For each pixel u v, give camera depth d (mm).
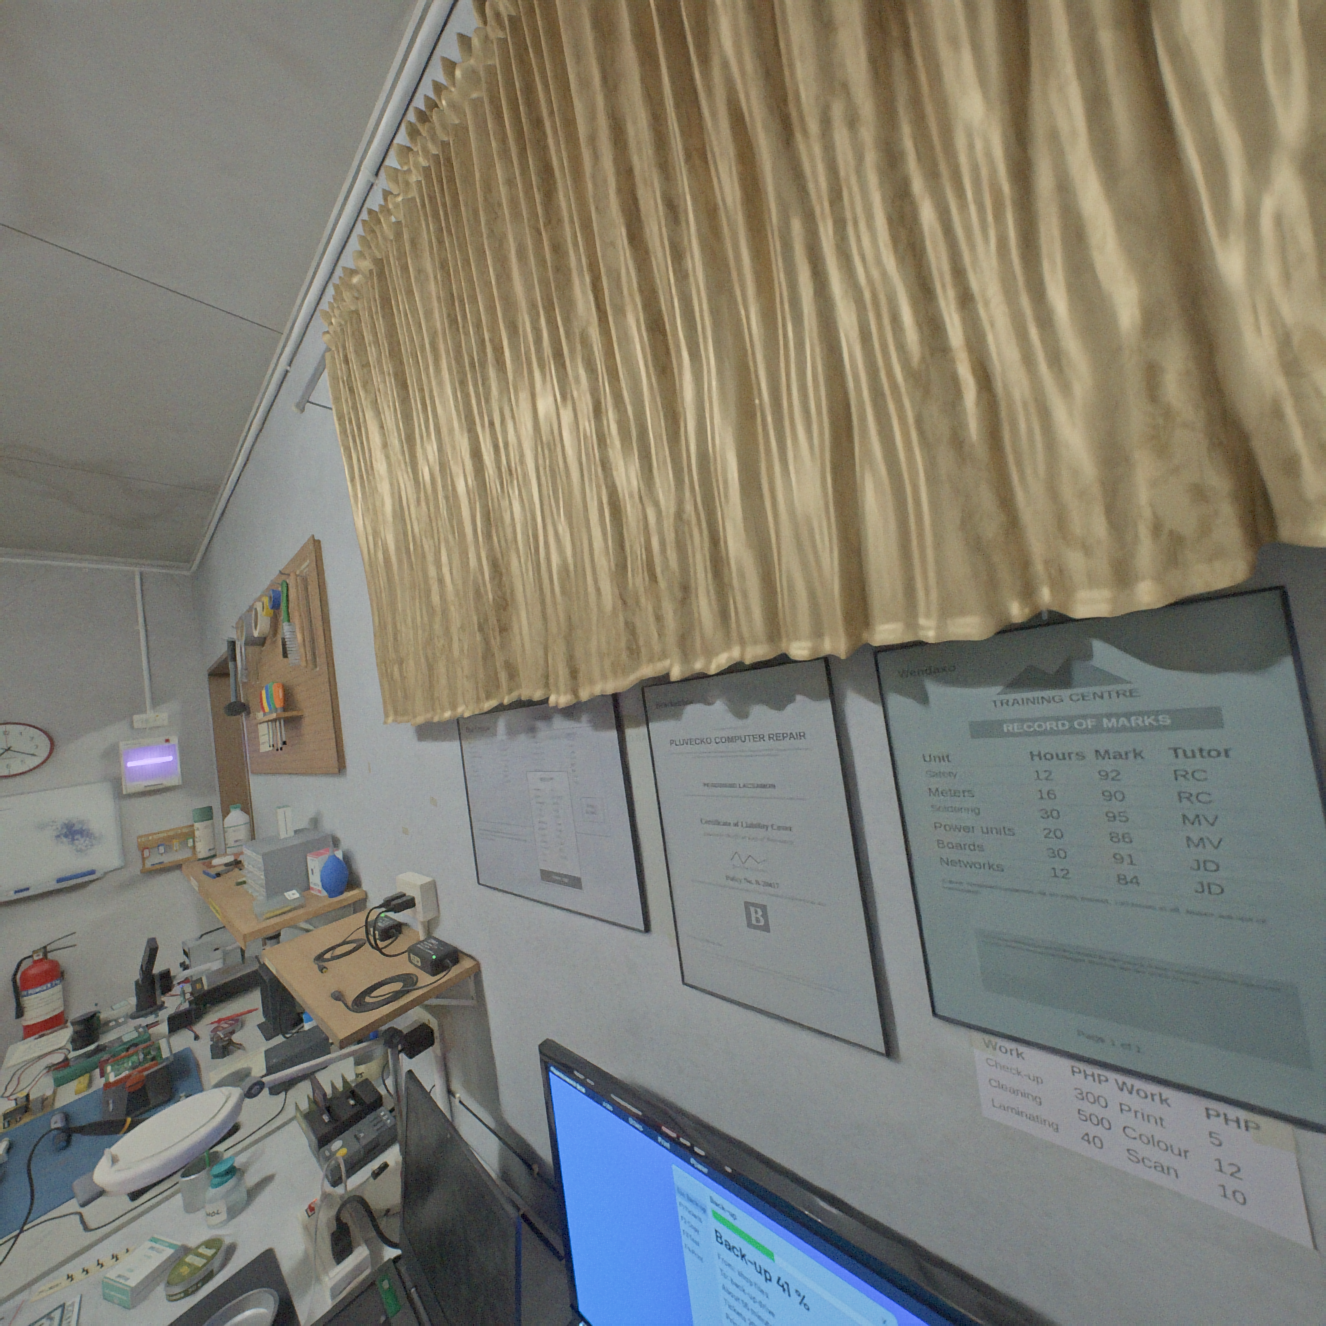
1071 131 253
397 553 831
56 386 1377
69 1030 1497
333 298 885
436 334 668
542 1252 700
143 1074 1099
